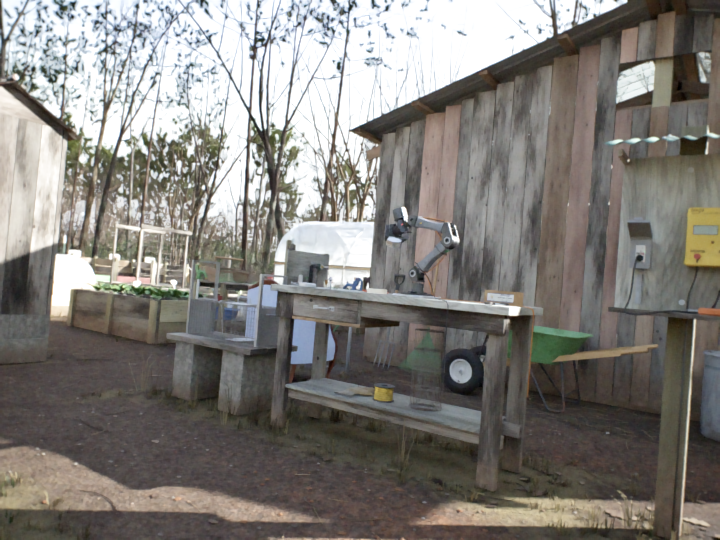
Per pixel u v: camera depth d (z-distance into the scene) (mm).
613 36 5136
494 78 5509
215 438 2902
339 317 2952
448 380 4781
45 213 4565
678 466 2098
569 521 2200
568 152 5089
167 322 6276
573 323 4963
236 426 3165
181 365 3723
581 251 4965
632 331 4685
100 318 6795
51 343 5620
